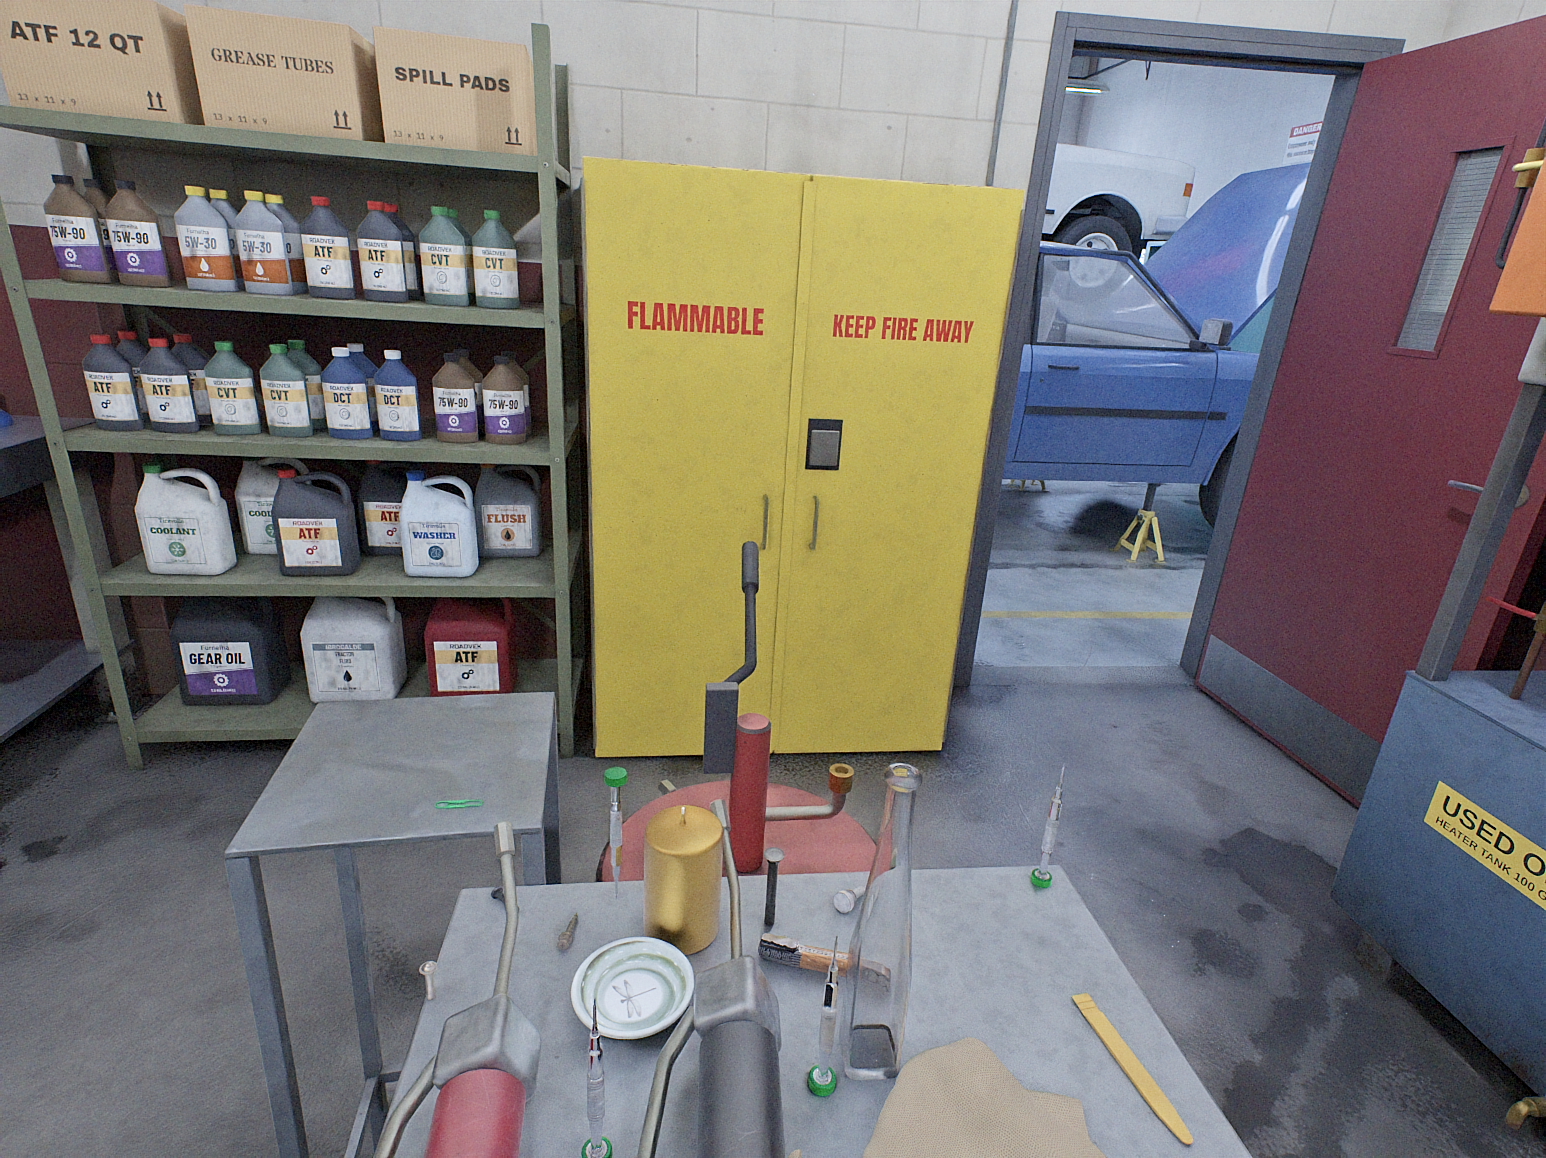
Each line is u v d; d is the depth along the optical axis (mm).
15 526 2539
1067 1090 635
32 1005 1676
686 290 2095
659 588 2367
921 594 2475
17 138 2210
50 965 1764
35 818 2181
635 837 1157
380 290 2101
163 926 1869
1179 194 7814
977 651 3429
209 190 2095
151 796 2282
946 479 2357
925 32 2369
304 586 2264
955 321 2204
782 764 2579
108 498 2542
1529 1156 1568
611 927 757
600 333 2106
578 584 2811
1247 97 9092
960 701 3022
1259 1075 1675
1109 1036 677
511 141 2053
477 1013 580
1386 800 1893
